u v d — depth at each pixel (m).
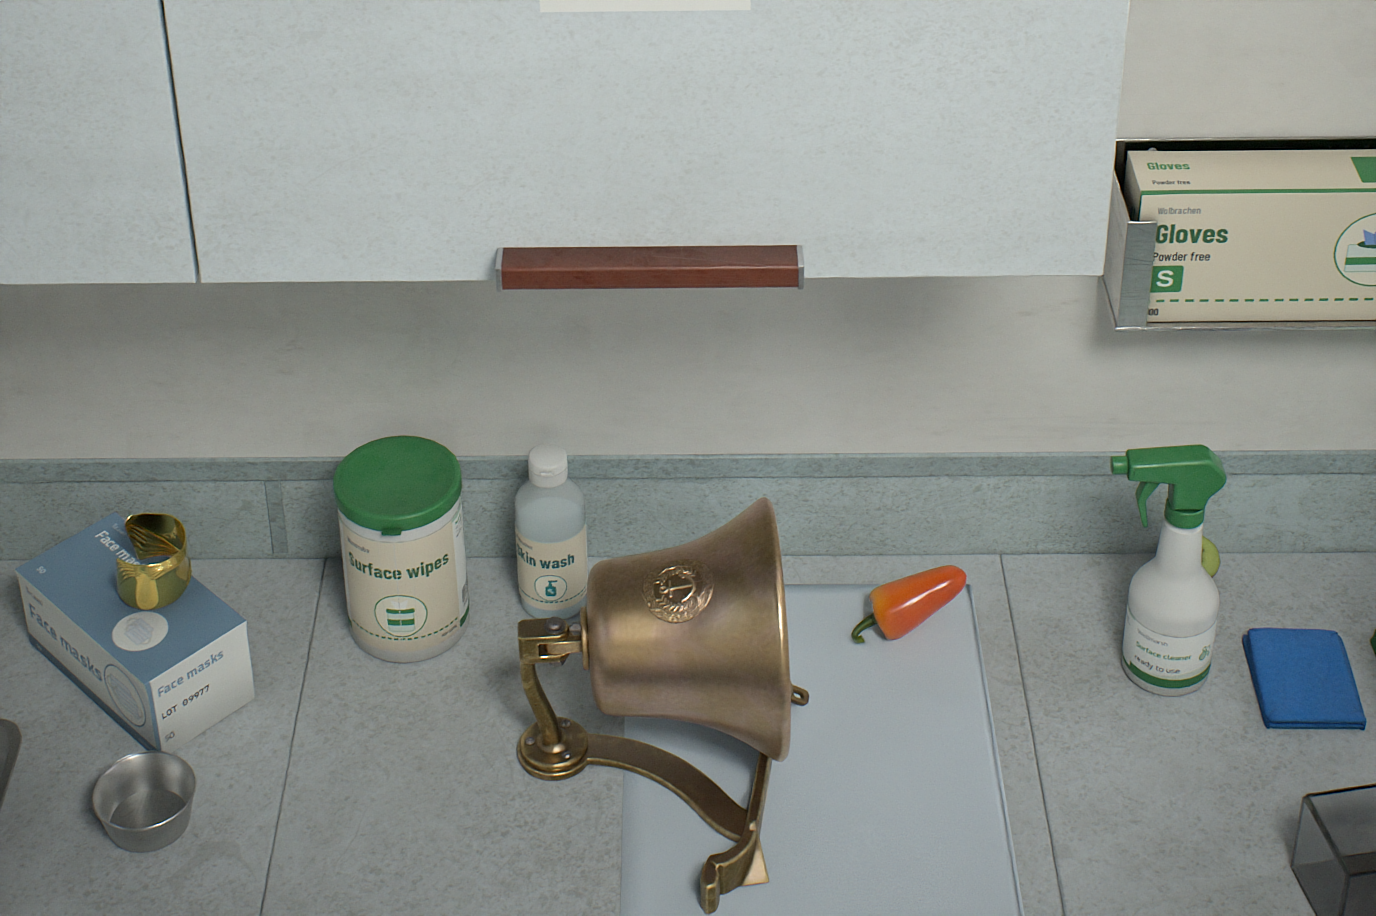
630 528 2.073
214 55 1.469
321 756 1.887
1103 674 1.950
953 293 1.944
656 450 2.030
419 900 1.762
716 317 1.959
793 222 1.526
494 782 1.861
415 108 1.486
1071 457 2.023
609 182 1.512
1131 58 1.832
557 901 1.759
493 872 1.783
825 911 1.744
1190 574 1.884
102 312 1.964
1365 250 1.827
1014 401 1.999
